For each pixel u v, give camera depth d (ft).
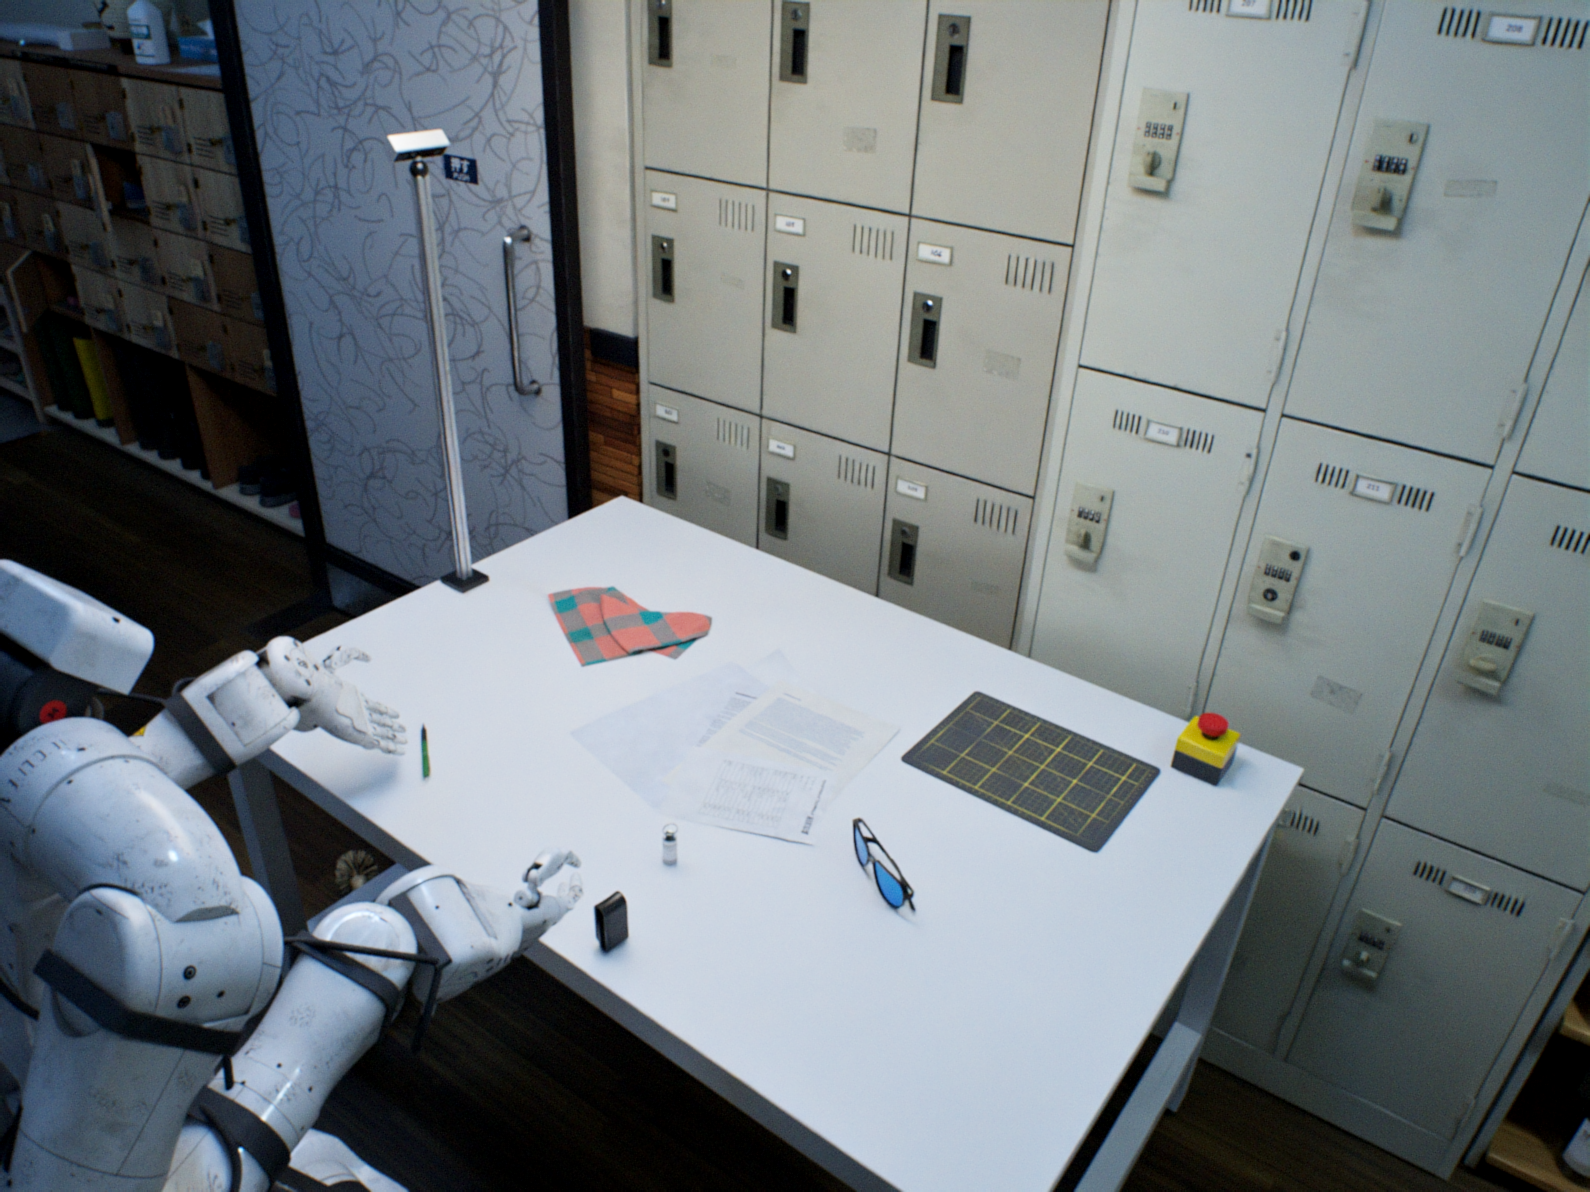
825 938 4.383
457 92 7.352
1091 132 5.517
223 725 3.956
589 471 8.151
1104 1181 5.386
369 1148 6.166
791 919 4.460
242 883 2.445
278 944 2.403
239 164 9.222
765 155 6.534
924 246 6.191
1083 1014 4.115
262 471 12.286
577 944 4.309
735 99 6.503
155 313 11.432
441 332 5.827
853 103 6.097
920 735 5.500
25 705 2.507
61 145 11.318
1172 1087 5.848
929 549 6.976
